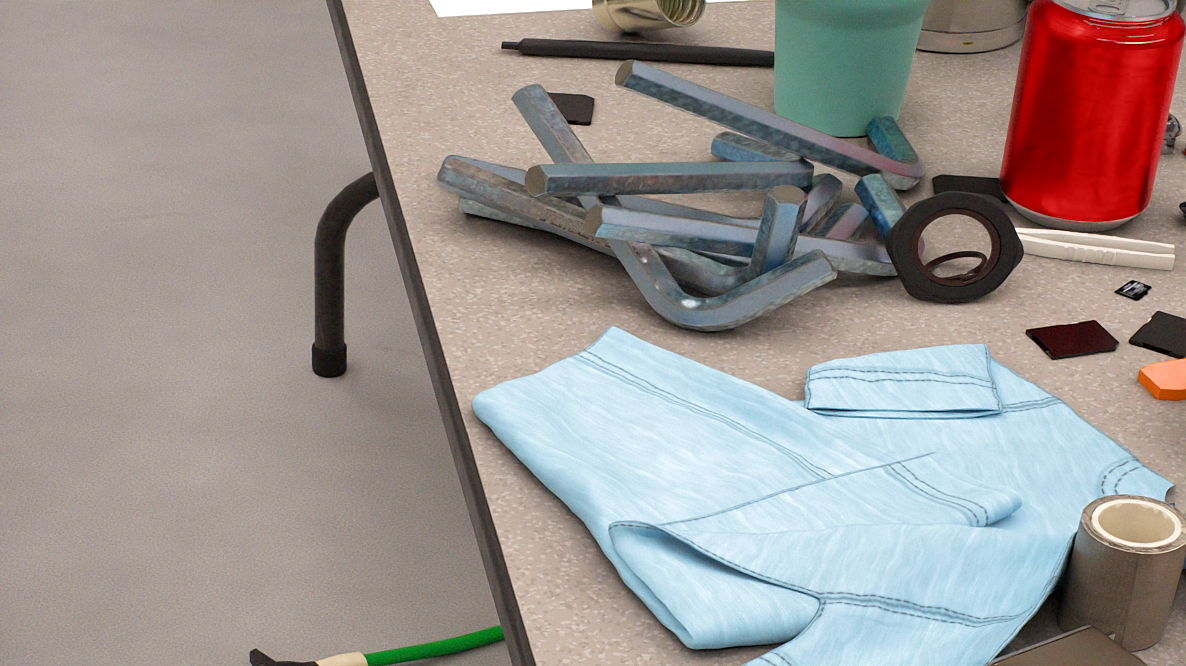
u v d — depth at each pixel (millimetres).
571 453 964
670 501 944
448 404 1015
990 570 911
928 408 1016
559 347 1052
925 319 1086
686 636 880
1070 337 1075
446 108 1236
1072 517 959
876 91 1214
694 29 1330
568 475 948
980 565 910
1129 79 1102
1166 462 1000
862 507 948
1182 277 1128
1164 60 1104
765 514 942
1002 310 1095
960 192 1091
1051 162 1134
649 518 932
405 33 1309
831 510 945
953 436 1004
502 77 1269
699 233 1062
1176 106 1281
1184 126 1261
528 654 880
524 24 1325
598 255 1119
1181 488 984
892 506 950
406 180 1171
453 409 1011
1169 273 1131
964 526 922
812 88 1214
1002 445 999
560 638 887
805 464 975
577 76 1274
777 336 1068
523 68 1279
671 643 887
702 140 1220
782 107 1236
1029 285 1115
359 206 2206
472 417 1004
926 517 939
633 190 1087
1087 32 1094
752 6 1359
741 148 1182
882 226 1132
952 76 1296
